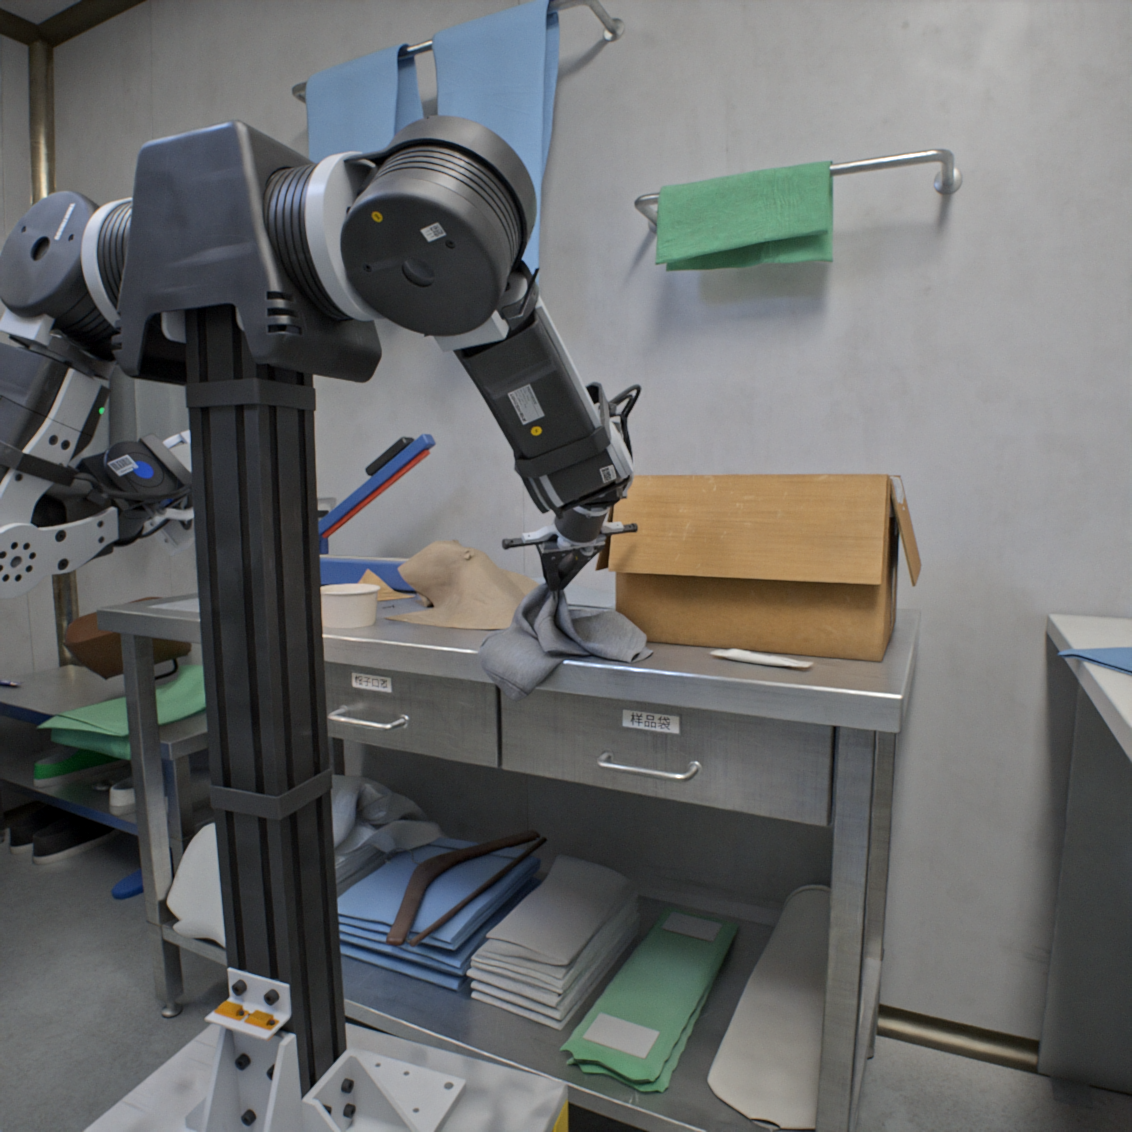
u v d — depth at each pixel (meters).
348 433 1.825
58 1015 1.416
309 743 0.565
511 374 0.528
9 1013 1.414
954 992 1.344
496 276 0.445
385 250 0.444
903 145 1.243
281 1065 0.539
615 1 1.430
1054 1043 1.238
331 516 1.593
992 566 1.253
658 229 1.296
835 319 1.321
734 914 1.517
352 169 0.471
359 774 1.923
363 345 0.535
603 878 1.341
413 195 0.413
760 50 1.325
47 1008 1.435
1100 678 0.807
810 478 0.908
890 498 0.886
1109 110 1.109
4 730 2.243
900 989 1.386
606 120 1.464
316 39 1.753
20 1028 1.374
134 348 0.502
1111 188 1.120
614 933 1.292
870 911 1.286
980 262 1.213
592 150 1.484
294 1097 0.553
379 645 1.047
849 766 0.812
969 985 1.331
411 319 0.484
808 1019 1.124
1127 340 1.134
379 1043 0.730
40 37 2.192
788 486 0.918
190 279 0.480
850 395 1.324
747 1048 1.073
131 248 0.494
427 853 1.483
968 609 1.276
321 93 1.574
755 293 1.377
